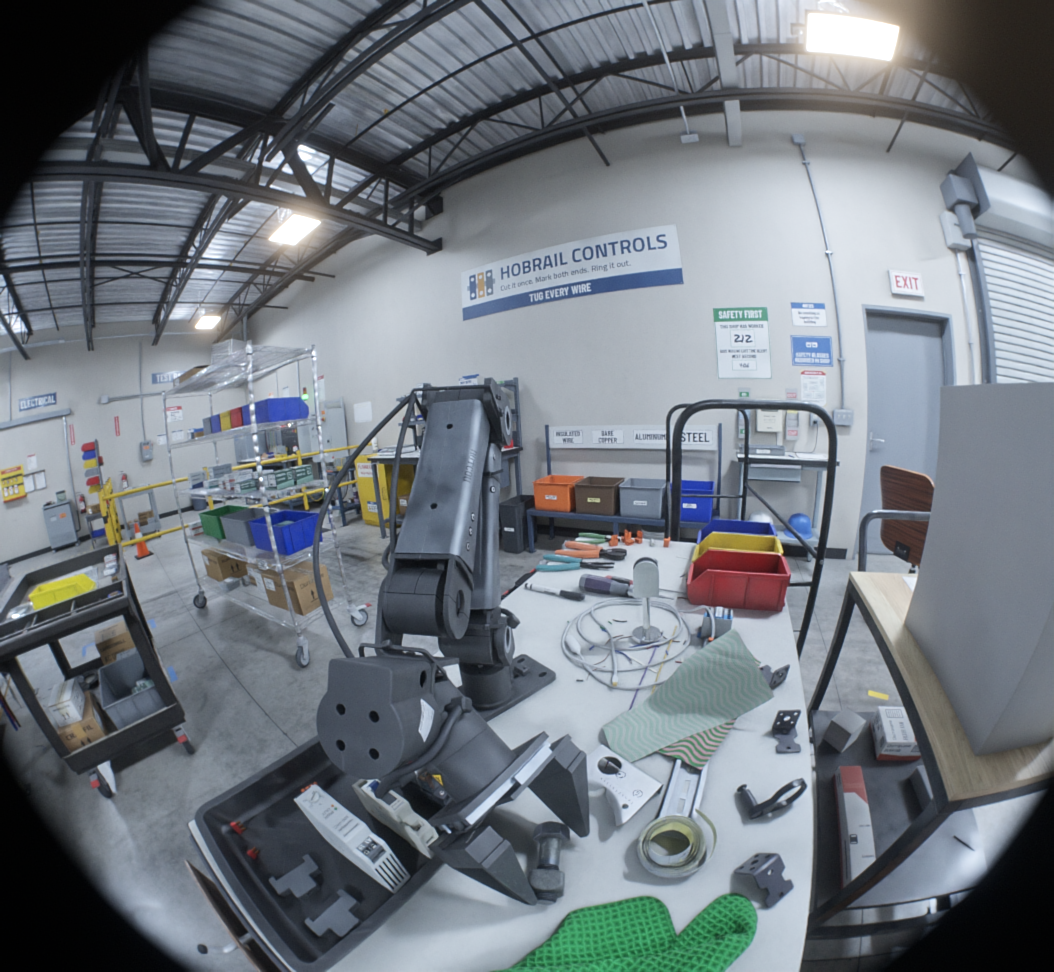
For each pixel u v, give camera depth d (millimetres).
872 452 2332
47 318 2314
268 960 92
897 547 1548
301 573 1856
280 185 2195
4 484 2092
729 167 2184
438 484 330
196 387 1985
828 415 836
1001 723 166
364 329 4550
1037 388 172
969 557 338
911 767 507
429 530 301
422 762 193
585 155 2721
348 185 3110
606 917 161
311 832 223
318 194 2306
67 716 486
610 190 2731
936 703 311
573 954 128
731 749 320
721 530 905
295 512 2040
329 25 938
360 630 2112
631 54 1521
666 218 2590
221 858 143
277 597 1843
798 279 2222
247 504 6232
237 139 1487
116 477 4404
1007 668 190
